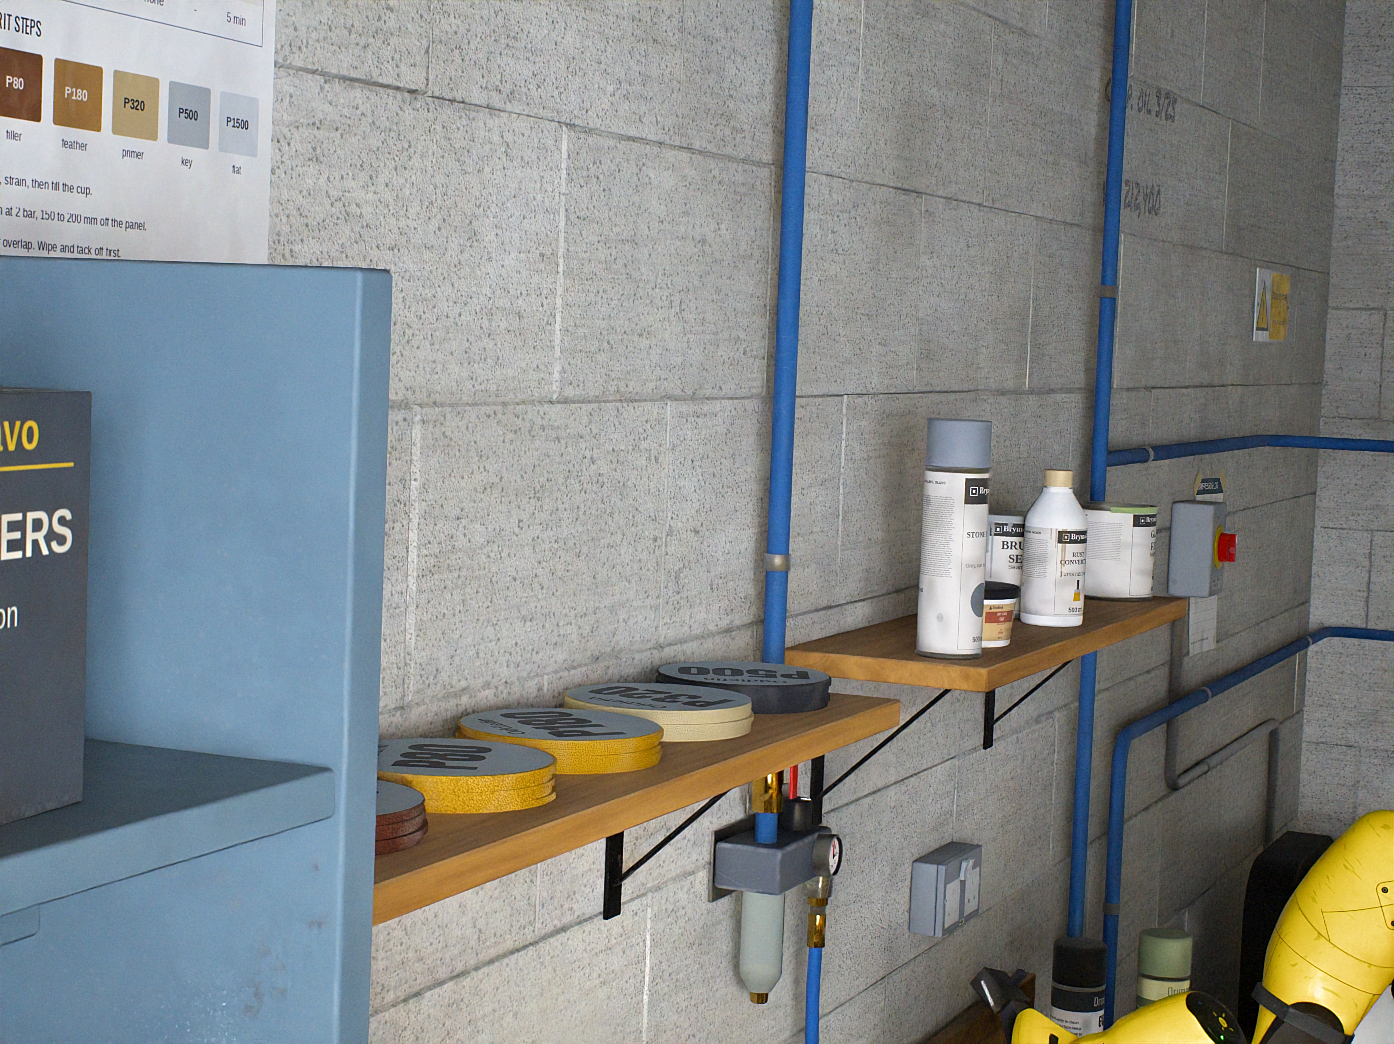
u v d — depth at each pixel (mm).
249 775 1101
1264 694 4934
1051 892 3601
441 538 1932
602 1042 2257
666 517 2308
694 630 2384
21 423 971
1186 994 2322
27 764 989
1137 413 3869
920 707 3013
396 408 1863
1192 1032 2288
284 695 1136
